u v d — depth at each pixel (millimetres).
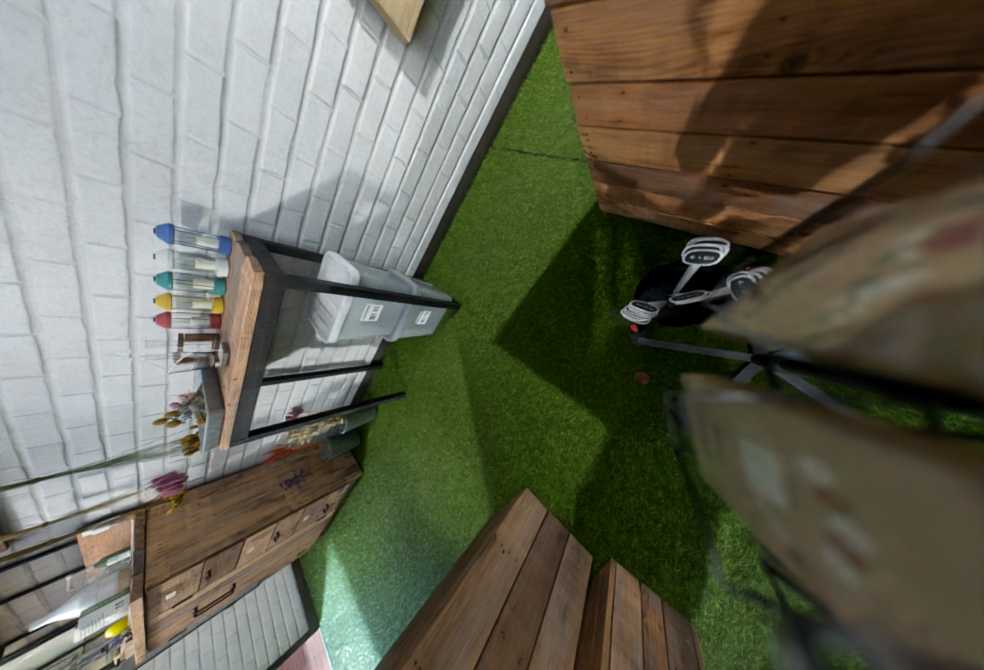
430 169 939
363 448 1673
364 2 572
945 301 76
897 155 266
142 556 962
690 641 591
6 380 595
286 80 572
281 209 726
